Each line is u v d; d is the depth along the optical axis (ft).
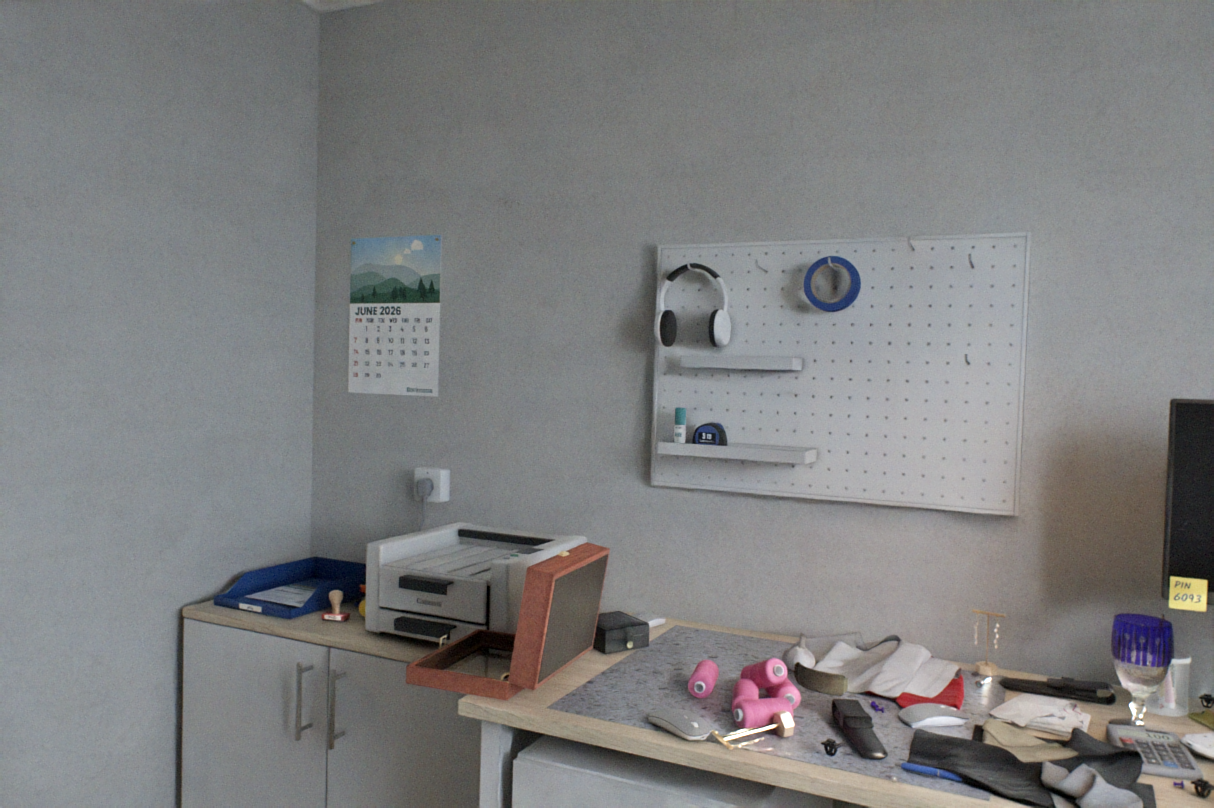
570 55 7.242
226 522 7.629
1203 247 5.449
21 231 6.021
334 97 8.281
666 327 6.604
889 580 6.267
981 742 4.460
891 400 6.156
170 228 7.030
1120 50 5.614
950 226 6.054
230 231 7.540
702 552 6.848
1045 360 5.826
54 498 6.297
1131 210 5.606
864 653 5.690
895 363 6.140
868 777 4.206
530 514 7.482
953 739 4.498
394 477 8.073
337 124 8.272
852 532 6.369
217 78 7.361
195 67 7.171
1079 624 5.772
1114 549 5.681
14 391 6.024
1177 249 5.506
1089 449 5.729
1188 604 4.779
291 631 6.634
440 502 7.730
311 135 8.308
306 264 8.319
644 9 6.963
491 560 6.722
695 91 6.800
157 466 7.015
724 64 6.700
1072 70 5.729
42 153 6.124
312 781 6.584
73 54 6.286
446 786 6.078
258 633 6.785
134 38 6.692
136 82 6.721
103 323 6.568
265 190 7.854
